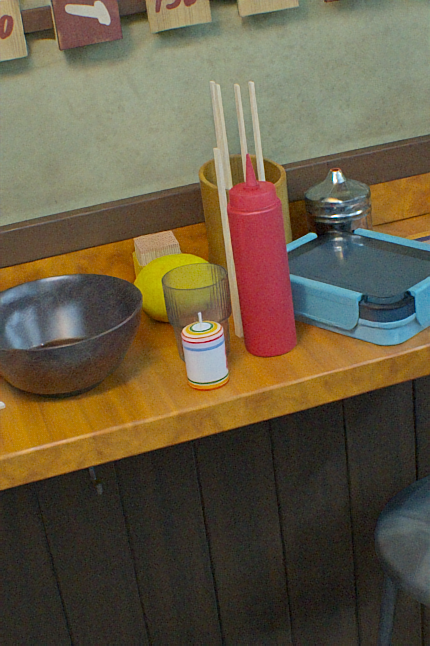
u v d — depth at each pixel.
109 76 1.321
